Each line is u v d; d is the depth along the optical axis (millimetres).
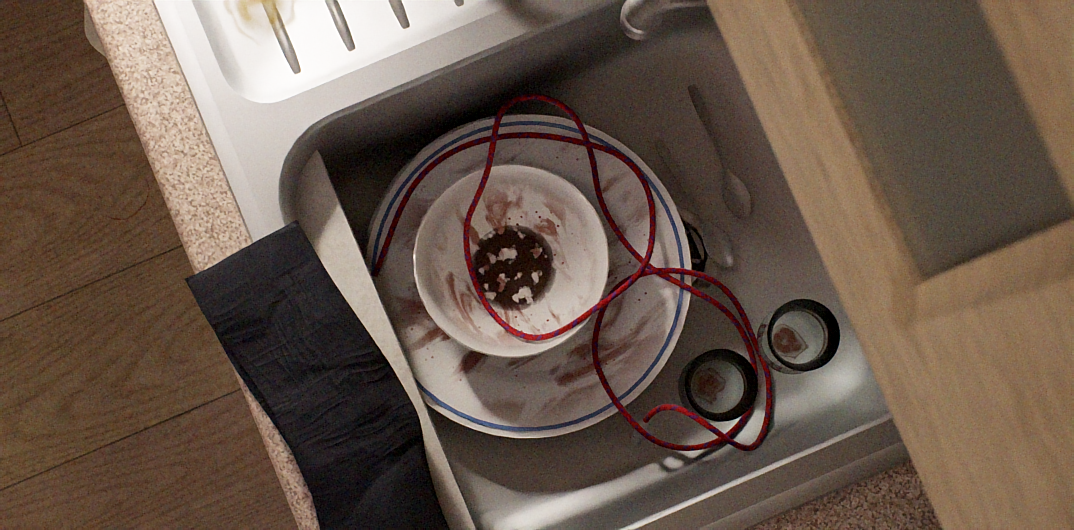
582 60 1364
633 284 1359
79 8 2187
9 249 2155
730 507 1211
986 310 408
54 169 2165
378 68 1242
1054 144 320
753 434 1362
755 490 1212
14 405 2134
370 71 1242
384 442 1208
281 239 1223
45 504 2122
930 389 496
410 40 1247
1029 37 311
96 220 2159
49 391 2136
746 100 1393
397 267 1356
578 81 1390
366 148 1350
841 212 513
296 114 1239
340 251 1272
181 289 2150
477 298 1356
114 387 2137
